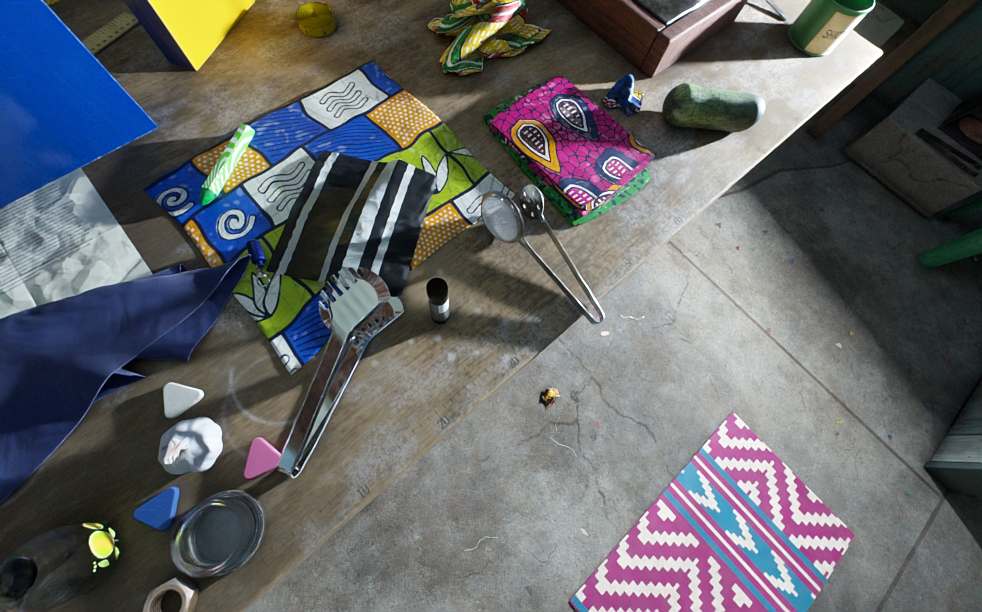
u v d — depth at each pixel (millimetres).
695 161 563
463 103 559
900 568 1216
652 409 1310
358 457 392
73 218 448
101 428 380
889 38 1584
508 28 597
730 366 1387
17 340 378
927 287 1581
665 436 1284
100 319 395
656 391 1332
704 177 554
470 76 577
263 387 406
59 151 445
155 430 384
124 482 367
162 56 538
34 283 420
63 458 369
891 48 1563
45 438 370
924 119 1616
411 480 1171
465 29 565
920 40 1376
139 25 552
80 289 422
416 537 1122
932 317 1535
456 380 427
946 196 1605
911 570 1216
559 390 1302
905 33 1605
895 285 1570
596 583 1120
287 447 360
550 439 1247
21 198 450
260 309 432
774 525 1217
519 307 462
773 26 682
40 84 396
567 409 1284
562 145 530
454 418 413
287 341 423
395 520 1132
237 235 459
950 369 1465
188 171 480
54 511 354
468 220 494
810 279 1542
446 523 1141
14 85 383
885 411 1385
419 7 616
